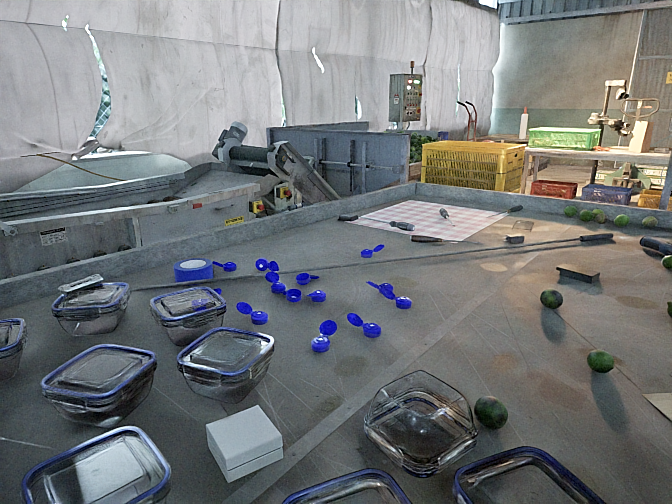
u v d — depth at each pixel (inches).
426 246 68.25
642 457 27.95
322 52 209.68
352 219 81.98
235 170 137.41
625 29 309.15
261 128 189.26
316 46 205.21
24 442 29.53
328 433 30.09
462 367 37.44
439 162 125.58
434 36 283.85
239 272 58.45
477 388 34.71
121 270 57.42
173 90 153.96
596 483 26.08
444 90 306.90
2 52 117.18
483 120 372.38
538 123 357.53
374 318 45.92
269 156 120.74
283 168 124.75
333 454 28.35
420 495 25.36
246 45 176.84
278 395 34.05
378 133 146.85
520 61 354.36
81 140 136.75
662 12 294.00
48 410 32.57
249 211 114.52
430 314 46.69
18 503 25.04
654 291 51.86
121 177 150.62
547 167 340.29
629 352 39.47
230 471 26.09
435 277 56.36
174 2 150.36
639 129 171.46
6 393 34.50
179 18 153.14
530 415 31.72
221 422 28.63
